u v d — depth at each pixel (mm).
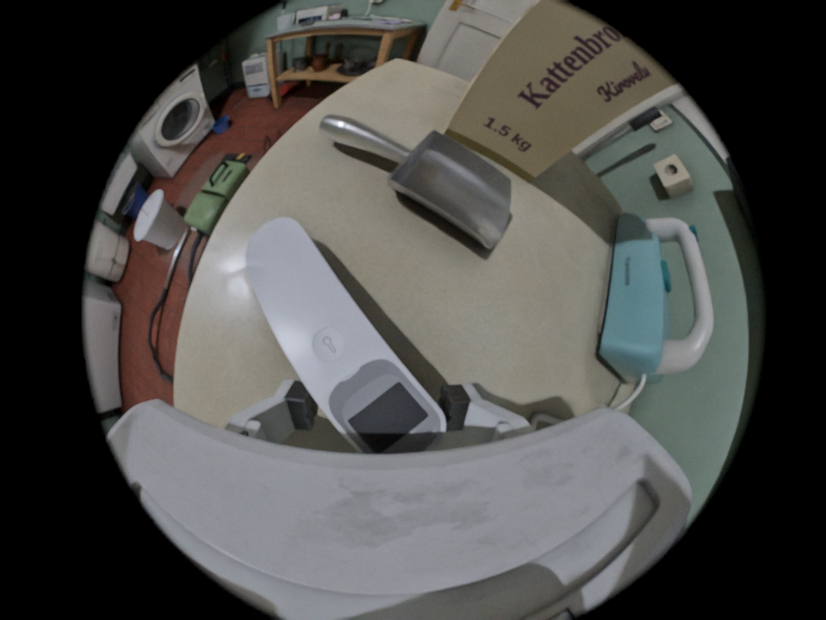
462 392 92
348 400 76
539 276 161
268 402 64
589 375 175
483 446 52
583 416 60
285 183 108
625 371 160
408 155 107
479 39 430
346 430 71
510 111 103
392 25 295
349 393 76
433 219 137
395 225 129
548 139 115
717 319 86
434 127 148
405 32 404
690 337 87
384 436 74
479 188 138
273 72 463
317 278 85
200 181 658
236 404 89
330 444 105
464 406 86
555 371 158
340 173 120
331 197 118
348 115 125
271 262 83
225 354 90
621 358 142
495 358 141
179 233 609
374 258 123
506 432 65
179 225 587
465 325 136
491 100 99
